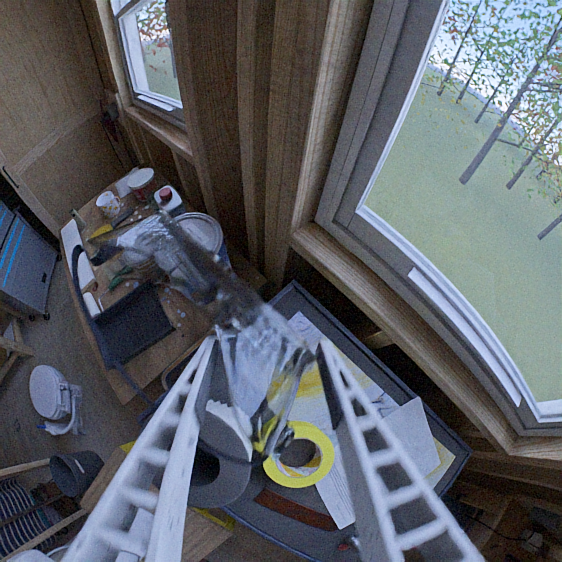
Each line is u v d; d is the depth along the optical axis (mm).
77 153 961
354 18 110
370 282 408
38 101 431
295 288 483
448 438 349
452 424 427
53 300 1288
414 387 731
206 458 310
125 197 775
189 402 57
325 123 245
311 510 280
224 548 682
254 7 121
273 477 282
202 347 83
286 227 431
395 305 392
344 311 787
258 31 157
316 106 208
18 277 867
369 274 415
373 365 425
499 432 271
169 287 629
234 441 231
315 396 391
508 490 306
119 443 953
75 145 903
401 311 388
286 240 465
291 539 243
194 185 775
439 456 328
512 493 275
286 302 469
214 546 272
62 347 1149
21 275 903
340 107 236
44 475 571
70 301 1314
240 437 239
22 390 862
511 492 284
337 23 112
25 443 637
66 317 1253
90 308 534
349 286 402
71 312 1279
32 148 604
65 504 427
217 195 621
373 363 427
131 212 727
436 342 365
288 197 361
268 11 133
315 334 444
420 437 354
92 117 864
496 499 292
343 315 812
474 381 331
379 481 311
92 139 991
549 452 130
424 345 362
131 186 679
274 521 267
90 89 685
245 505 282
